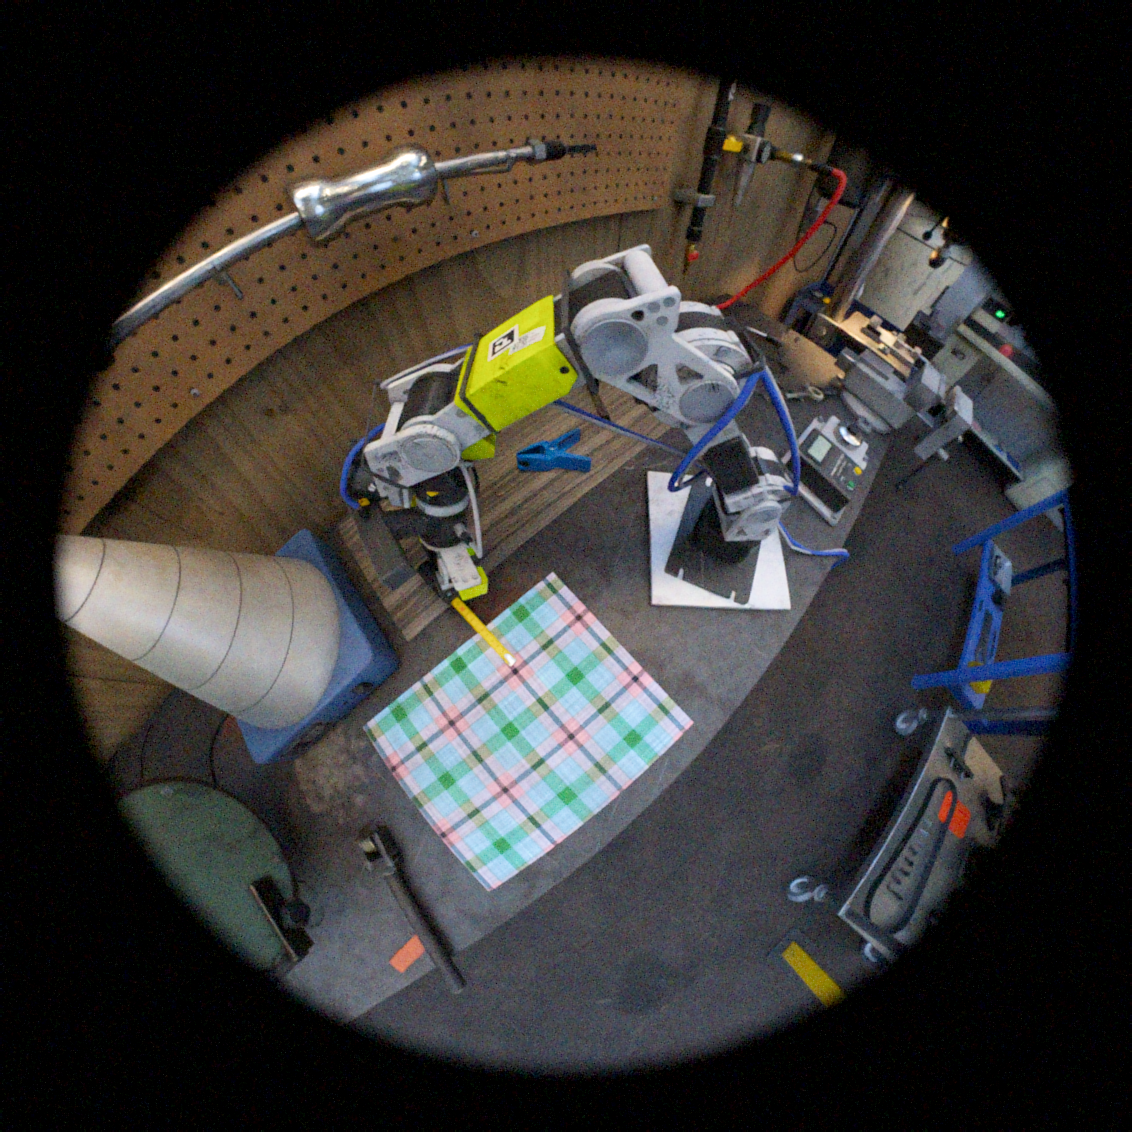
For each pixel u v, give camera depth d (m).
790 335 0.735
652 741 0.384
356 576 0.469
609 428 0.306
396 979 0.248
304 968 0.239
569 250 0.441
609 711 0.400
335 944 0.260
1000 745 1.002
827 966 0.726
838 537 0.491
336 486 0.484
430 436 0.215
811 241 0.913
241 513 0.369
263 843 0.250
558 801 0.358
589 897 0.941
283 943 0.176
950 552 1.463
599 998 0.753
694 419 0.210
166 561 0.184
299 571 0.347
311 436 0.390
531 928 0.886
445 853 0.329
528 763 0.376
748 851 0.983
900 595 1.367
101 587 0.130
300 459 0.400
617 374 0.177
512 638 0.434
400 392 0.253
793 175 0.544
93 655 0.251
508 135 0.224
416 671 0.419
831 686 1.219
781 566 0.458
